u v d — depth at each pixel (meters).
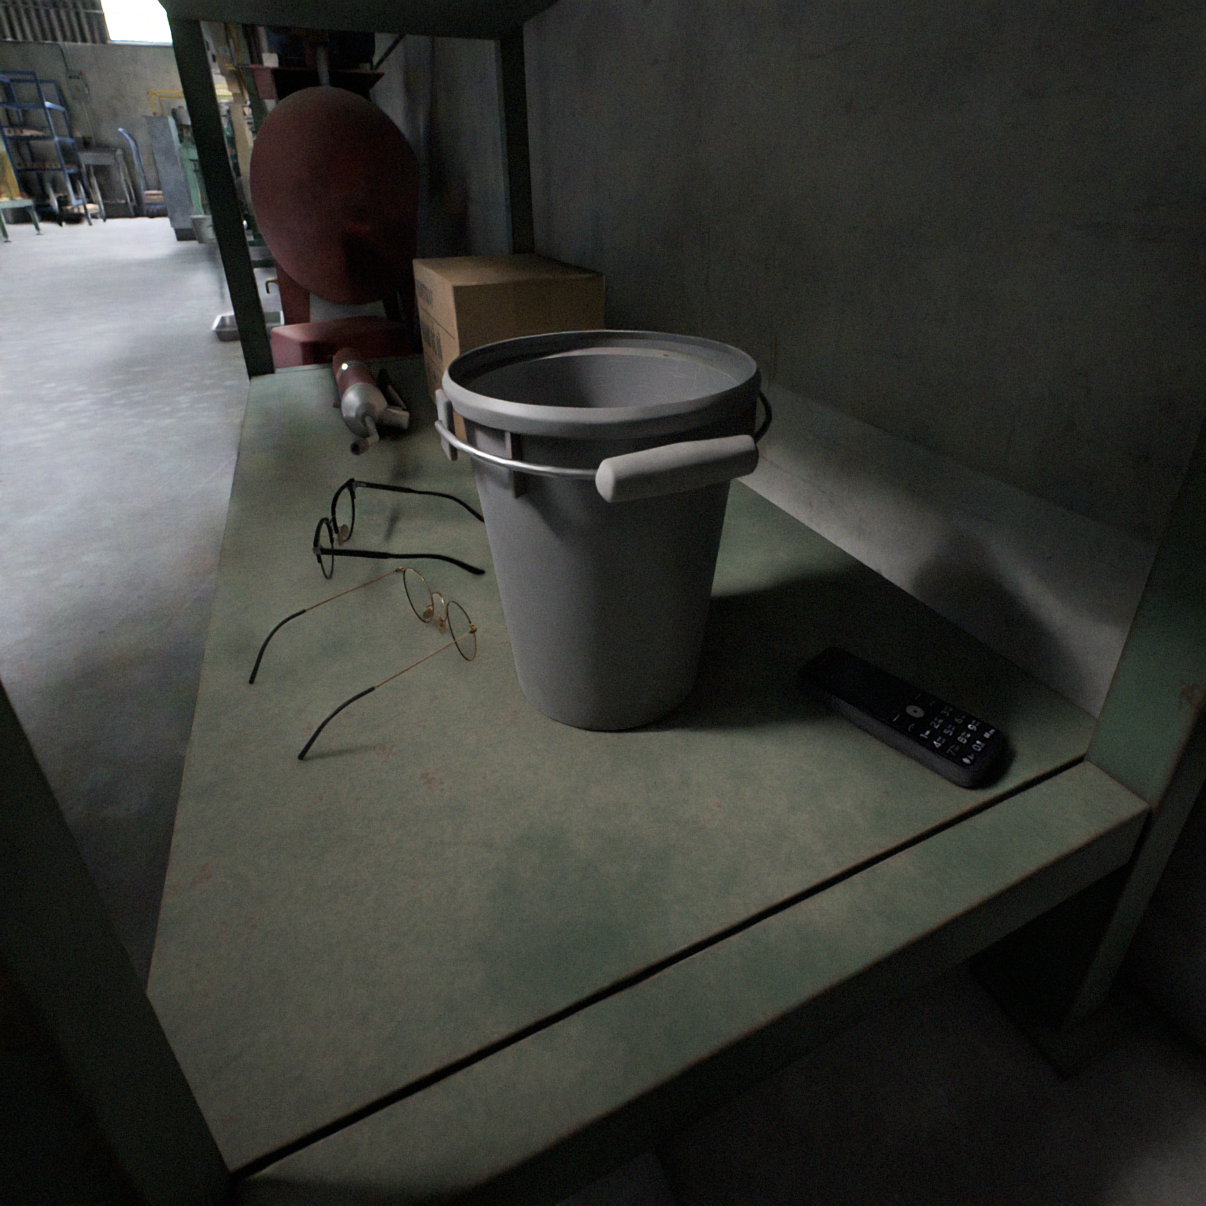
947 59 0.514
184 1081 0.216
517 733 0.439
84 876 0.176
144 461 1.455
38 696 0.796
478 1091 0.267
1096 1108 0.443
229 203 1.124
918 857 0.358
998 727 0.442
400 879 0.348
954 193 0.528
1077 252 0.453
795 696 0.469
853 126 0.608
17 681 0.820
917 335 0.583
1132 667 0.385
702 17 0.785
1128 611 0.462
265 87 2.088
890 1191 0.407
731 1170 0.415
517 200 1.312
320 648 0.518
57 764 0.703
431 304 0.936
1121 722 0.396
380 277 1.830
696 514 0.381
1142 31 0.399
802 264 0.701
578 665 0.412
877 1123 0.436
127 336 2.609
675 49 0.847
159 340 2.541
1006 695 0.469
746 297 0.799
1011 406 0.515
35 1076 0.148
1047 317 0.478
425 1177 0.244
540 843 0.366
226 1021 0.289
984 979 0.507
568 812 0.384
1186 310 0.402
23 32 9.481
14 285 3.885
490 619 0.551
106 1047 0.171
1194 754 0.377
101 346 2.456
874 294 0.619
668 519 0.370
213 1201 0.222
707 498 0.383
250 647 0.520
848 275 0.645
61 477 1.380
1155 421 0.428
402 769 0.412
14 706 0.781
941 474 0.585
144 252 5.569
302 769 0.412
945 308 0.553
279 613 0.560
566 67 1.162
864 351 0.643
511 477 0.349
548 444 0.341
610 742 0.431
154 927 0.550
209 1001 0.296
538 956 0.313
